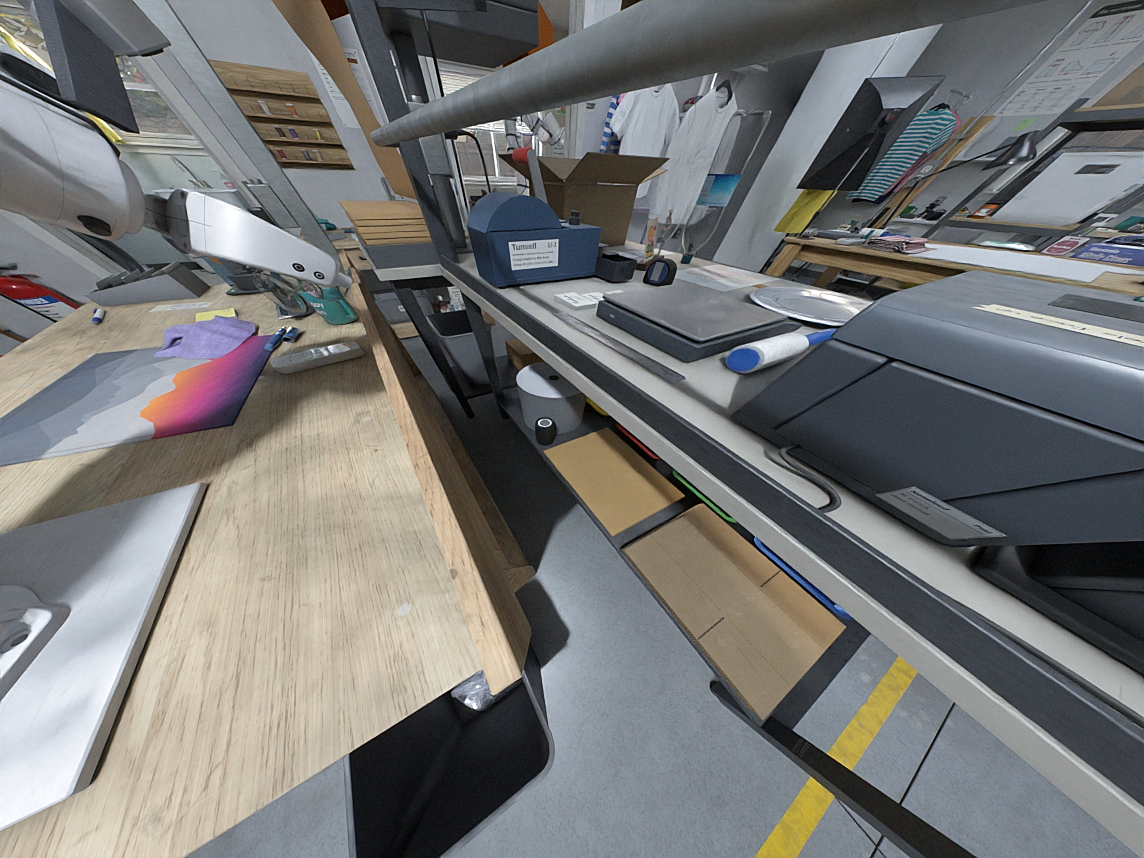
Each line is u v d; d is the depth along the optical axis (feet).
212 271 10.005
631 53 0.315
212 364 1.598
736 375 1.166
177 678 0.636
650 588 2.264
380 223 1.992
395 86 1.420
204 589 0.769
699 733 2.092
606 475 3.007
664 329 1.237
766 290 1.912
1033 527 0.496
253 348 1.748
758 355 1.061
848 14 0.199
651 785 1.906
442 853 1.120
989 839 1.788
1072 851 1.765
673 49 0.284
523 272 1.879
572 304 1.656
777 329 1.353
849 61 6.303
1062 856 1.750
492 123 10.810
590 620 2.600
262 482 1.030
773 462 0.811
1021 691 0.421
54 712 0.572
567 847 1.721
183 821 0.499
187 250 0.742
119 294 2.159
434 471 0.784
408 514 0.953
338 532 0.899
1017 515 0.505
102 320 1.994
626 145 5.773
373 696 0.624
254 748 0.563
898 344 0.529
